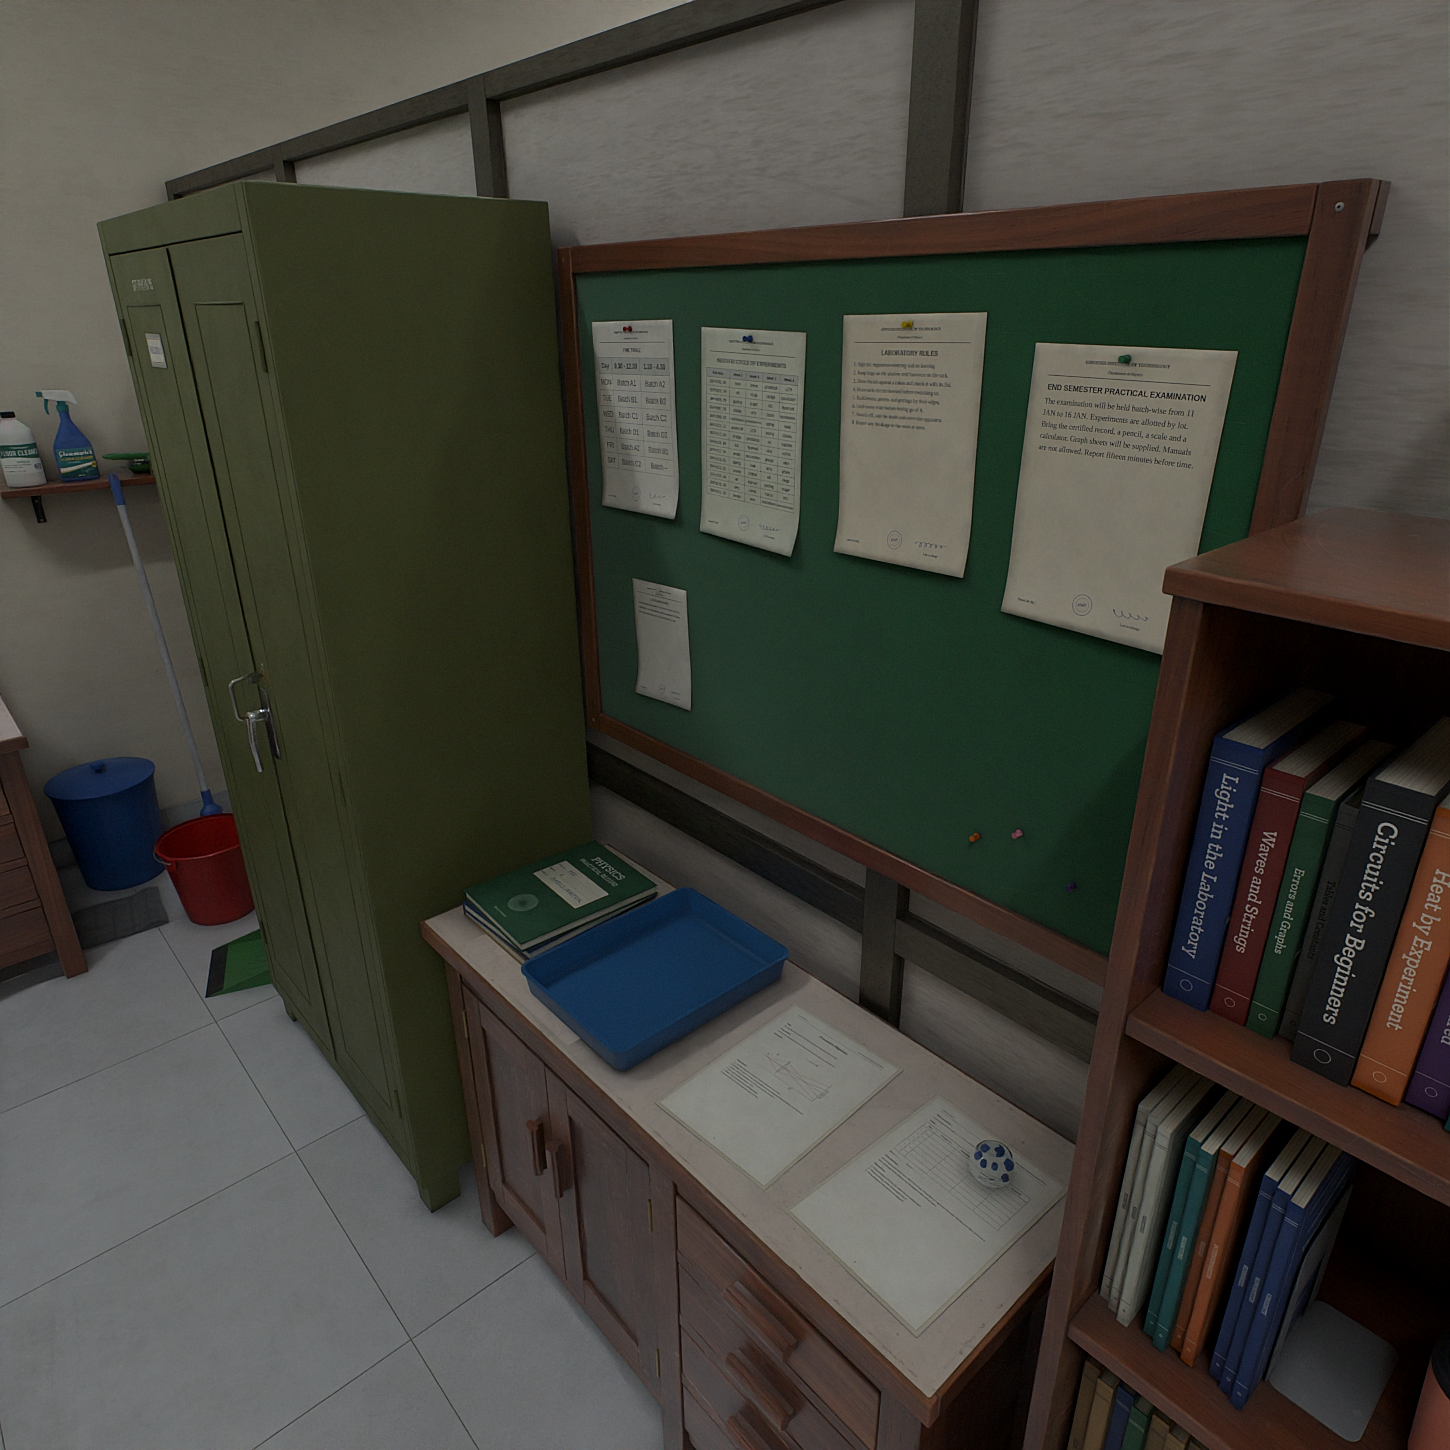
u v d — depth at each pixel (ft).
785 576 4.654
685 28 4.280
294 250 4.514
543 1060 5.209
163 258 5.421
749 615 4.924
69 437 9.805
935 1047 4.942
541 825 6.464
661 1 13.055
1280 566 2.199
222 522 5.938
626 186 4.955
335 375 4.791
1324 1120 2.309
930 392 3.774
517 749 6.159
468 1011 5.862
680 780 6.020
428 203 4.853
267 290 4.487
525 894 5.756
